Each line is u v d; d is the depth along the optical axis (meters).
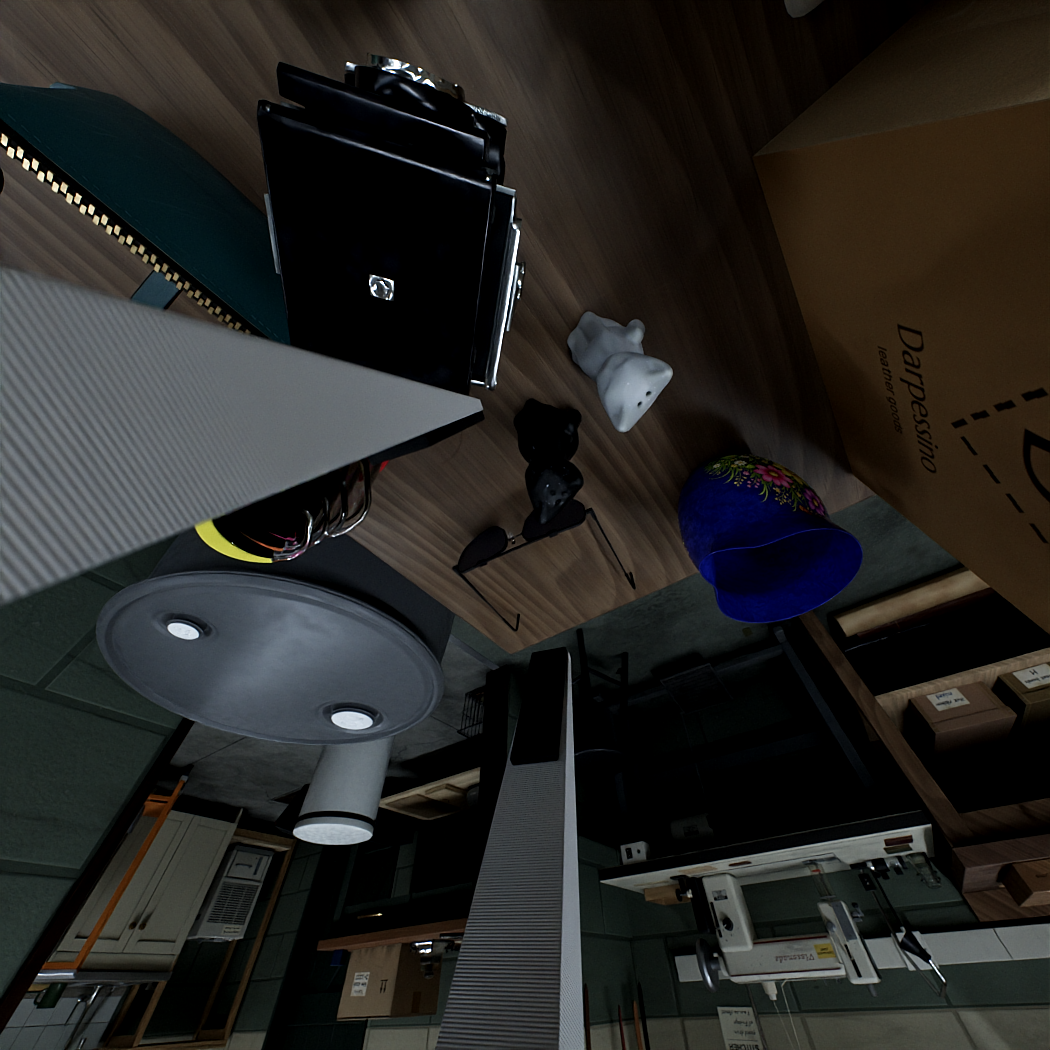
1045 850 0.979
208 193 0.193
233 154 0.211
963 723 1.287
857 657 1.929
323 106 0.109
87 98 0.169
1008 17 0.142
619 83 0.200
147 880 2.534
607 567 0.425
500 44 0.190
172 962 2.473
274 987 2.655
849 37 0.193
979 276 0.139
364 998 1.823
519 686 1.947
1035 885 0.958
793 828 1.685
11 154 0.144
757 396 0.308
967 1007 1.216
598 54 0.193
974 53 0.135
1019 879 0.998
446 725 2.312
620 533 0.395
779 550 0.335
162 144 0.186
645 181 0.224
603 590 0.449
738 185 0.227
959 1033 1.197
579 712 2.268
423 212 0.120
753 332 0.278
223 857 3.110
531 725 0.083
